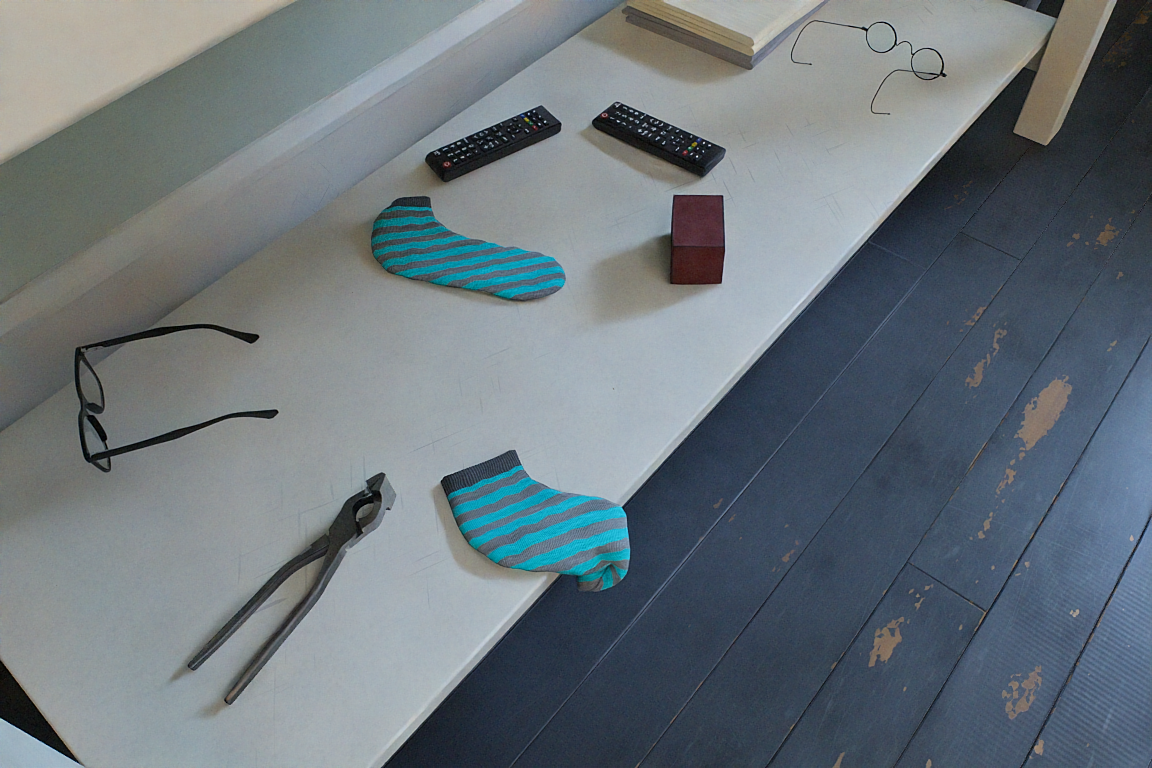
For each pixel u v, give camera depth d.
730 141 1.023
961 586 0.841
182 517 0.746
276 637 0.663
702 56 1.130
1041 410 0.960
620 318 0.864
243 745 0.629
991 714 0.767
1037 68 1.183
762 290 0.879
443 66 1.149
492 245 0.921
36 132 0.145
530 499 0.734
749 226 0.936
